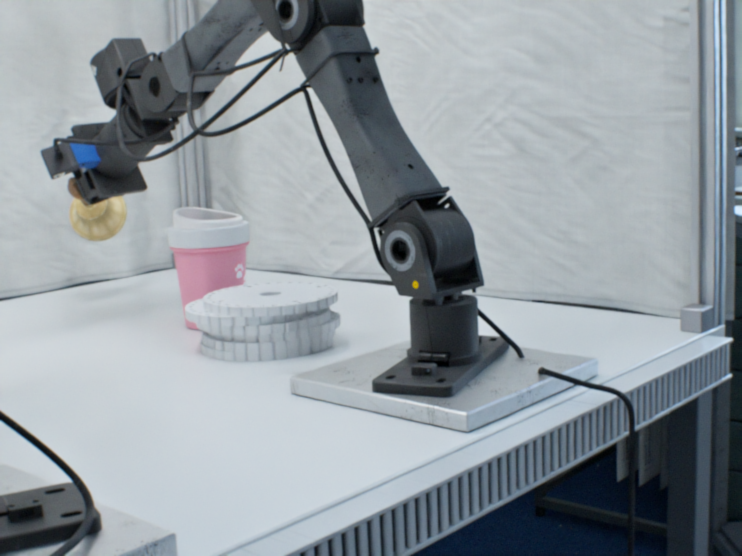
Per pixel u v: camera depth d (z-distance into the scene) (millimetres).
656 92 1220
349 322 1295
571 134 1319
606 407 940
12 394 1025
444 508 768
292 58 1615
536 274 1378
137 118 1247
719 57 1142
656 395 1016
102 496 746
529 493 3077
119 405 974
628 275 1293
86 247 1675
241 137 1705
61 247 1631
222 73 1089
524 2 1325
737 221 2036
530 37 1328
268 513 705
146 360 1144
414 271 951
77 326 1337
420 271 946
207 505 723
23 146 1563
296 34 1009
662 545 2676
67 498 669
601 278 1322
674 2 1185
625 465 2806
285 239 1692
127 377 1075
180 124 1748
